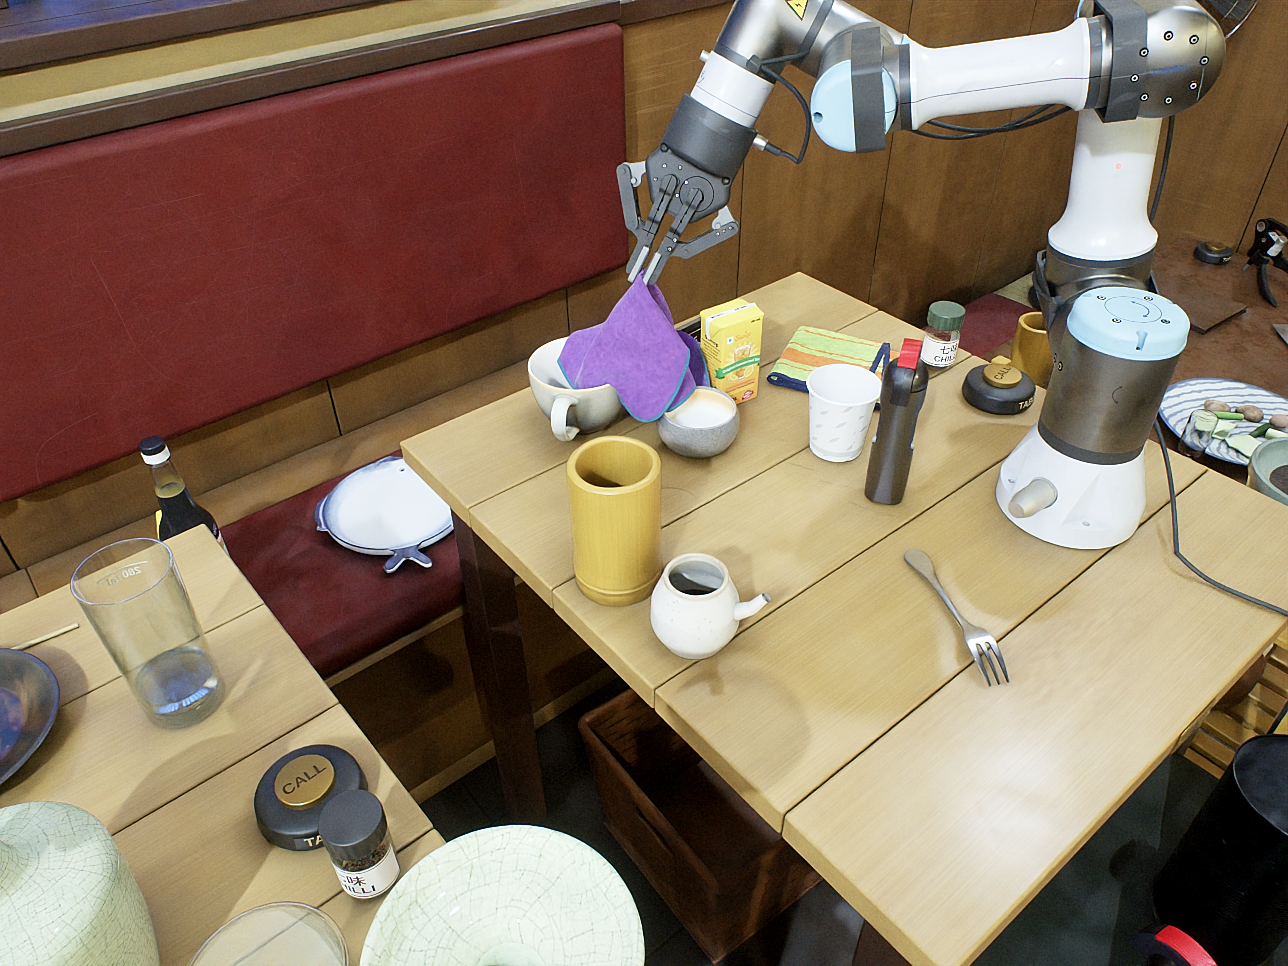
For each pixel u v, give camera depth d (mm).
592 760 1298
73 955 470
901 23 1887
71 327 1131
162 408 1251
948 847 628
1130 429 787
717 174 841
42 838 501
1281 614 783
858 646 765
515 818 1387
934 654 757
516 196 1445
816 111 706
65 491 1273
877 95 688
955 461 951
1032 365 1652
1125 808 929
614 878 341
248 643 778
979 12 2028
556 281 1577
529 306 1632
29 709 715
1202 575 811
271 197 1208
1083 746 687
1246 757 772
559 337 1711
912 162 2136
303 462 1456
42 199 1047
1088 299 780
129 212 1110
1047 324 858
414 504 1303
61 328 1124
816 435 943
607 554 766
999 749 687
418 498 1313
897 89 698
